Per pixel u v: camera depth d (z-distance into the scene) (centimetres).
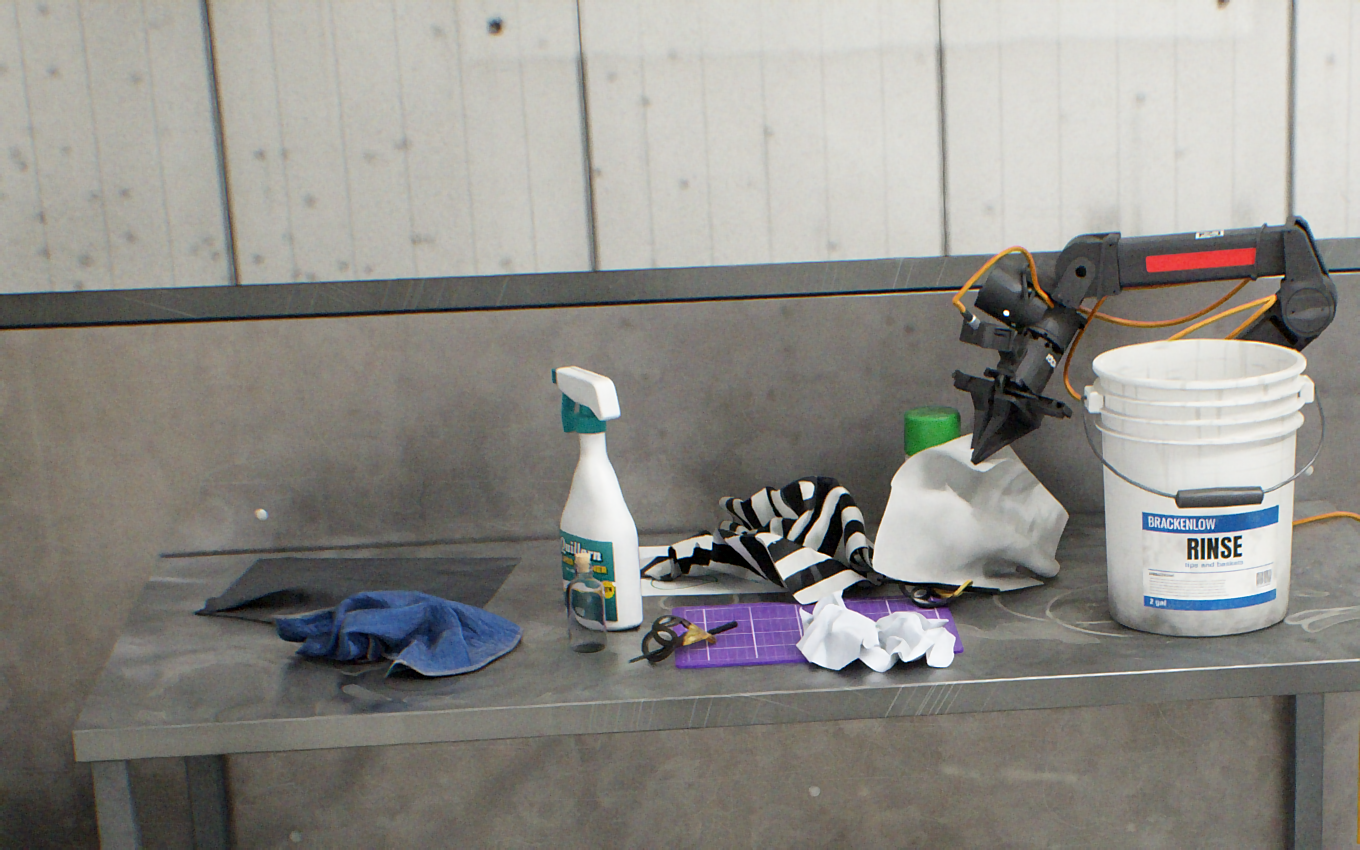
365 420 370.1
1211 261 346.3
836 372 374.1
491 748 384.8
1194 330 377.0
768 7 359.5
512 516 375.7
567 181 363.5
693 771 388.5
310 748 314.0
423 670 323.9
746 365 372.7
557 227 365.1
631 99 361.3
